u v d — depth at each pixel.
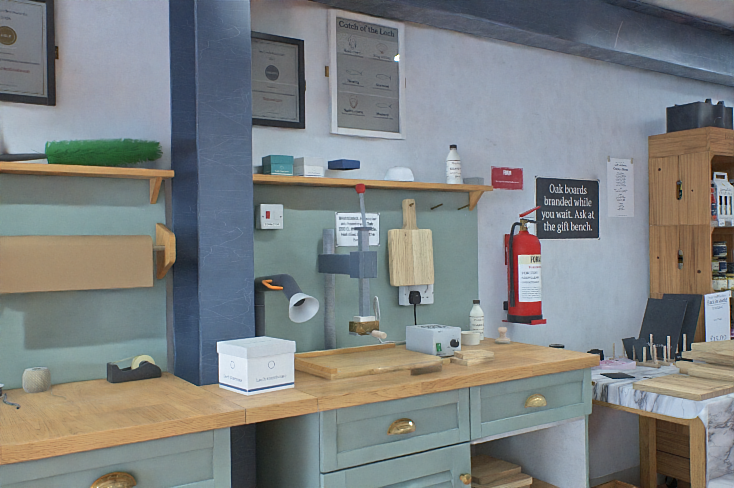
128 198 2.184
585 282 3.412
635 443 3.618
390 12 2.626
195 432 1.684
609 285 3.512
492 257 3.072
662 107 3.764
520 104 3.172
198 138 2.037
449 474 2.133
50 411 1.724
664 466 3.587
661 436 3.598
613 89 3.537
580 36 3.175
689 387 2.501
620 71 3.568
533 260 2.972
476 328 2.853
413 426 2.023
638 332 3.639
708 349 2.831
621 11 3.337
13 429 1.560
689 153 3.451
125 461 1.594
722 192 3.481
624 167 3.579
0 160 1.938
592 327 3.439
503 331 2.759
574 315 3.366
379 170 2.740
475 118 3.021
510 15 2.931
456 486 2.137
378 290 2.705
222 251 2.074
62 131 2.102
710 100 3.524
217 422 1.686
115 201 2.162
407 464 2.035
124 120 2.202
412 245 2.723
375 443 1.983
